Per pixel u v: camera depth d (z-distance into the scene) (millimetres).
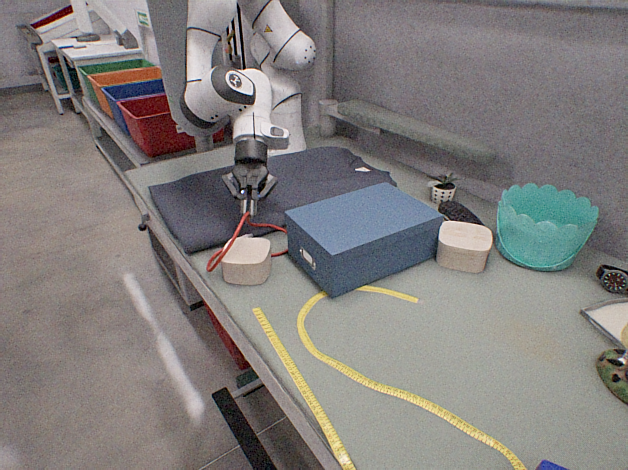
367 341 757
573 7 916
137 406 1565
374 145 1601
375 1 1369
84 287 2148
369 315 812
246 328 791
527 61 1033
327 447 614
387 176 1303
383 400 655
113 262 2325
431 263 948
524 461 572
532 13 988
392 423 622
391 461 575
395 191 1003
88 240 2515
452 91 1238
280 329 785
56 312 1996
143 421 1513
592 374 690
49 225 2667
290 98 1406
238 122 964
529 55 1025
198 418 1520
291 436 1457
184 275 1864
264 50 1351
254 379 1586
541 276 904
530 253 906
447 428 614
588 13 897
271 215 1067
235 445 1433
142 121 2264
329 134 1627
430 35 1238
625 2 839
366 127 1416
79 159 3568
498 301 840
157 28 1606
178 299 2061
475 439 599
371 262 861
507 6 1030
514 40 1043
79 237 2544
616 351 685
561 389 667
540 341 751
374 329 781
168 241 1186
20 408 1565
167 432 1476
